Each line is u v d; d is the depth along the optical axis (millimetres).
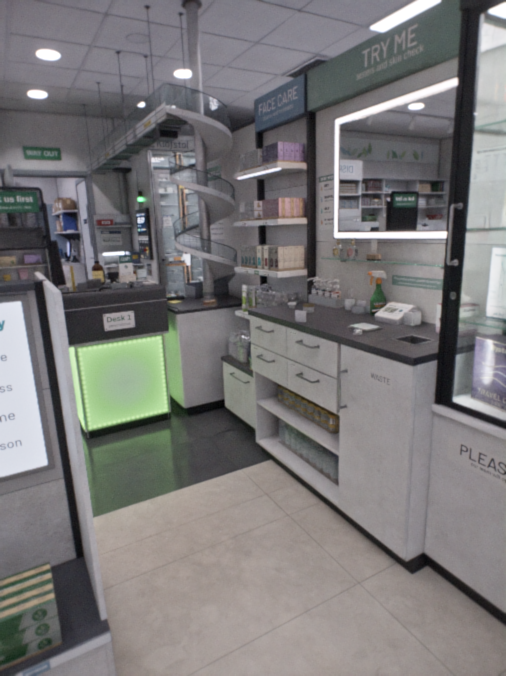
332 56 4115
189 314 3173
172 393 3518
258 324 2453
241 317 3389
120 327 2972
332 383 1944
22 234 2543
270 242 3130
